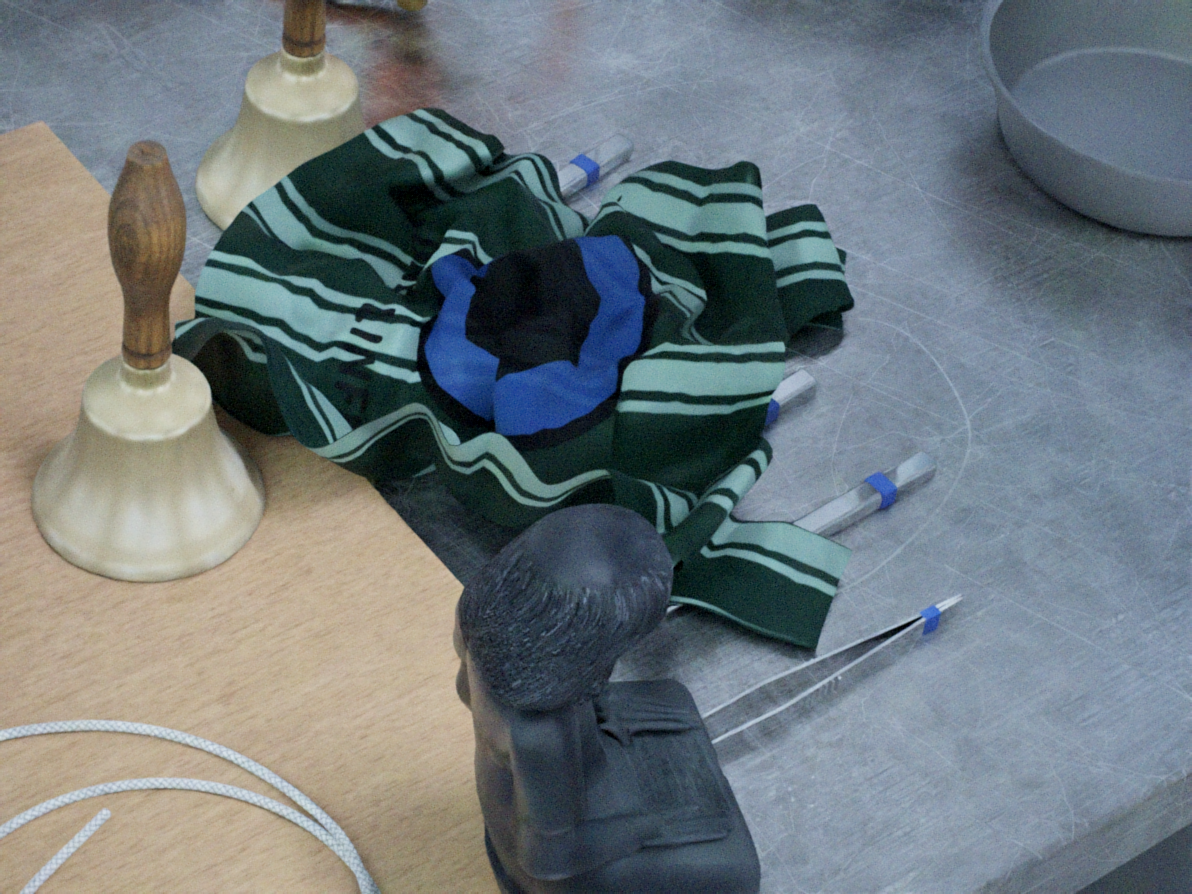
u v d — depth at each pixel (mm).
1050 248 1238
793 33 1324
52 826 985
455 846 995
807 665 1056
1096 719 1062
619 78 1290
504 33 1304
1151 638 1091
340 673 1042
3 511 1080
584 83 1285
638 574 866
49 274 1169
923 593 1096
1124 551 1121
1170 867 1552
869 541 1112
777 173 1255
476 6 1316
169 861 980
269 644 1048
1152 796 1042
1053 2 1312
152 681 1032
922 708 1058
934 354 1187
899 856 1011
